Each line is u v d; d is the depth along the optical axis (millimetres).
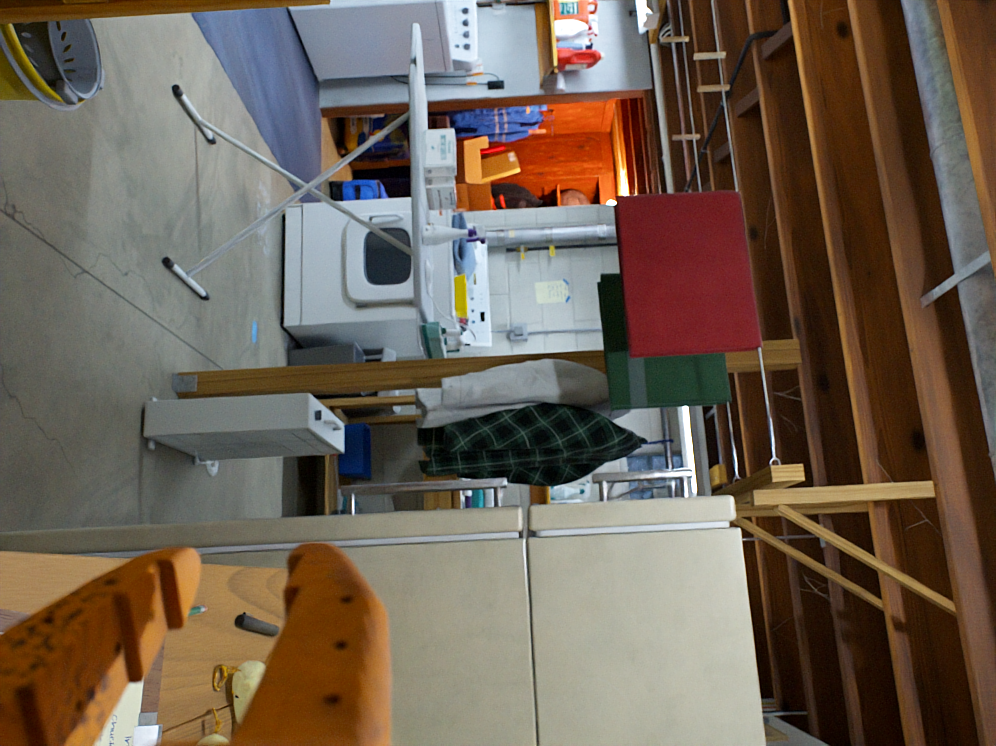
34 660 93
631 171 6670
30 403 2025
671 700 1532
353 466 4495
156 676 716
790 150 3110
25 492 1985
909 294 2110
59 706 93
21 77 1641
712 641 1556
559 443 2603
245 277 3754
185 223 3077
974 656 1893
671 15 4687
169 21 3027
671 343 2006
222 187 3508
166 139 2942
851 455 2823
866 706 2626
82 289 2303
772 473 1881
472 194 6953
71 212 2266
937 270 2124
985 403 1849
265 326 4023
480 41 5587
